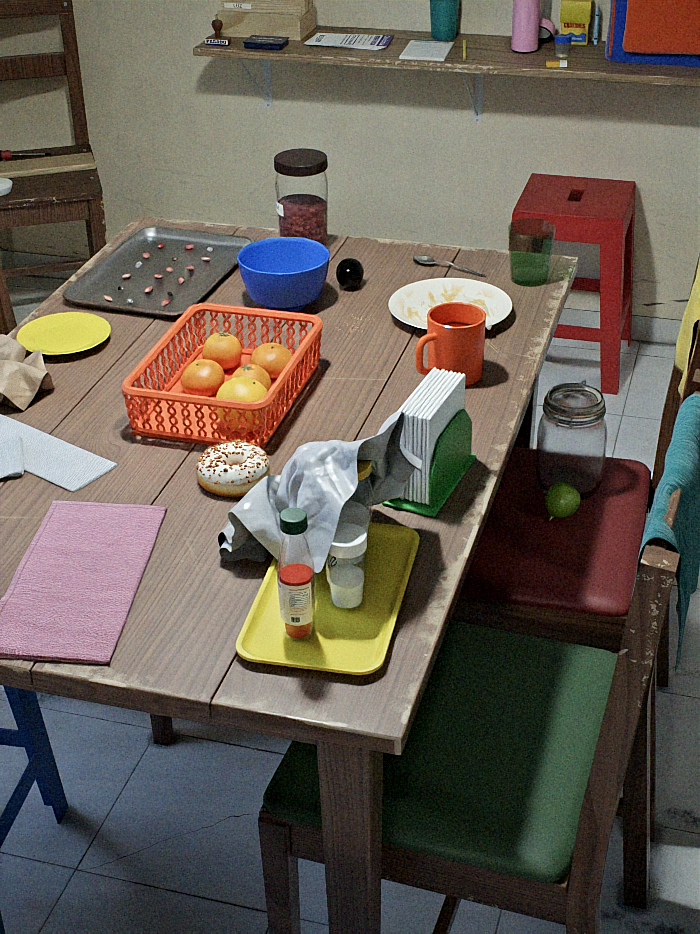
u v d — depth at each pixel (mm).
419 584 1563
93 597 1545
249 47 3340
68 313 2143
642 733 1930
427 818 1650
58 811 2268
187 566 1601
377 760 1485
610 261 3302
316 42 3349
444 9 3325
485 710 1804
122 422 1886
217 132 3749
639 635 1373
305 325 1994
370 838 1511
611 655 1903
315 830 1681
